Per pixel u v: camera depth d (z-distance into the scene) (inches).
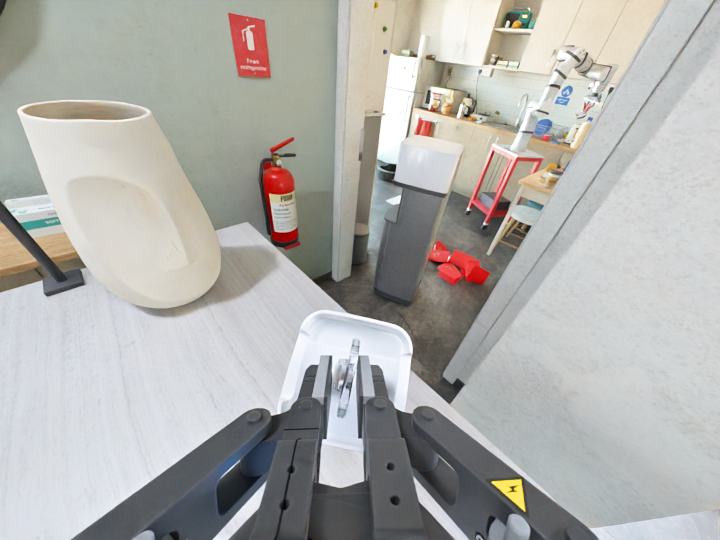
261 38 36.76
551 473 26.79
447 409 17.23
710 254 13.39
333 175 59.21
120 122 13.41
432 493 3.59
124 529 2.32
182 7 30.21
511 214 91.09
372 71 61.56
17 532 11.05
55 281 21.30
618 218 15.51
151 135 14.92
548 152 106.91
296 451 2.98
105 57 28.32
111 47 28.23
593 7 89.86
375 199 127.52
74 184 13.59
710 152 12.19
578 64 83.88
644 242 15.08
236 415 15.58
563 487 26.34
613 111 23.89
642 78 21.91
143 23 28.86
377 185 142.04
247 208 49.24
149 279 17.81
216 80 35.96
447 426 3.70
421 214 54.92
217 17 32.66
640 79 22.01
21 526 11.19
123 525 2.35
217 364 17.89
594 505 24.43
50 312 19.54
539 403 24.62
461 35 122.13
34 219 27.18
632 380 18.21
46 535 11.09
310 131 49.63
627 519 22.49
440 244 98.06
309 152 51.89
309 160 52.87
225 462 3.05
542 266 34.20
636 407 18.67
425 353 62.20
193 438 14.44
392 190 138.85
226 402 16.07
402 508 2.44
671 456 18.19
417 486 13.88
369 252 92.09
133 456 13.52
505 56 122.33
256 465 3.57
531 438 26.97
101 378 16.33
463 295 79.84
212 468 2.93
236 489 3.43
